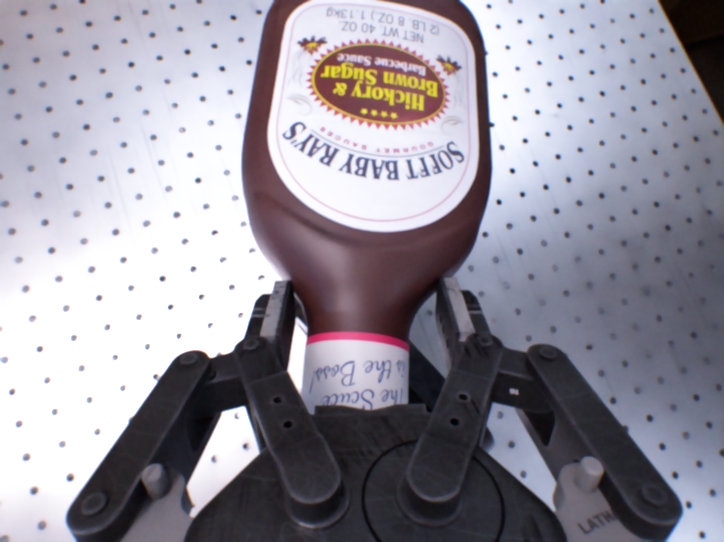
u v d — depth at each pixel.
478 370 0.139
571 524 0.107
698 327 0.432
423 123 0.192
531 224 0.435
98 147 0.403
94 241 0.386
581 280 0.429
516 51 0.474
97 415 0.358
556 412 0.130
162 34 0.433
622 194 0.453
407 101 0.194
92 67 0.418
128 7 0.435
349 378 0.162
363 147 0.184
